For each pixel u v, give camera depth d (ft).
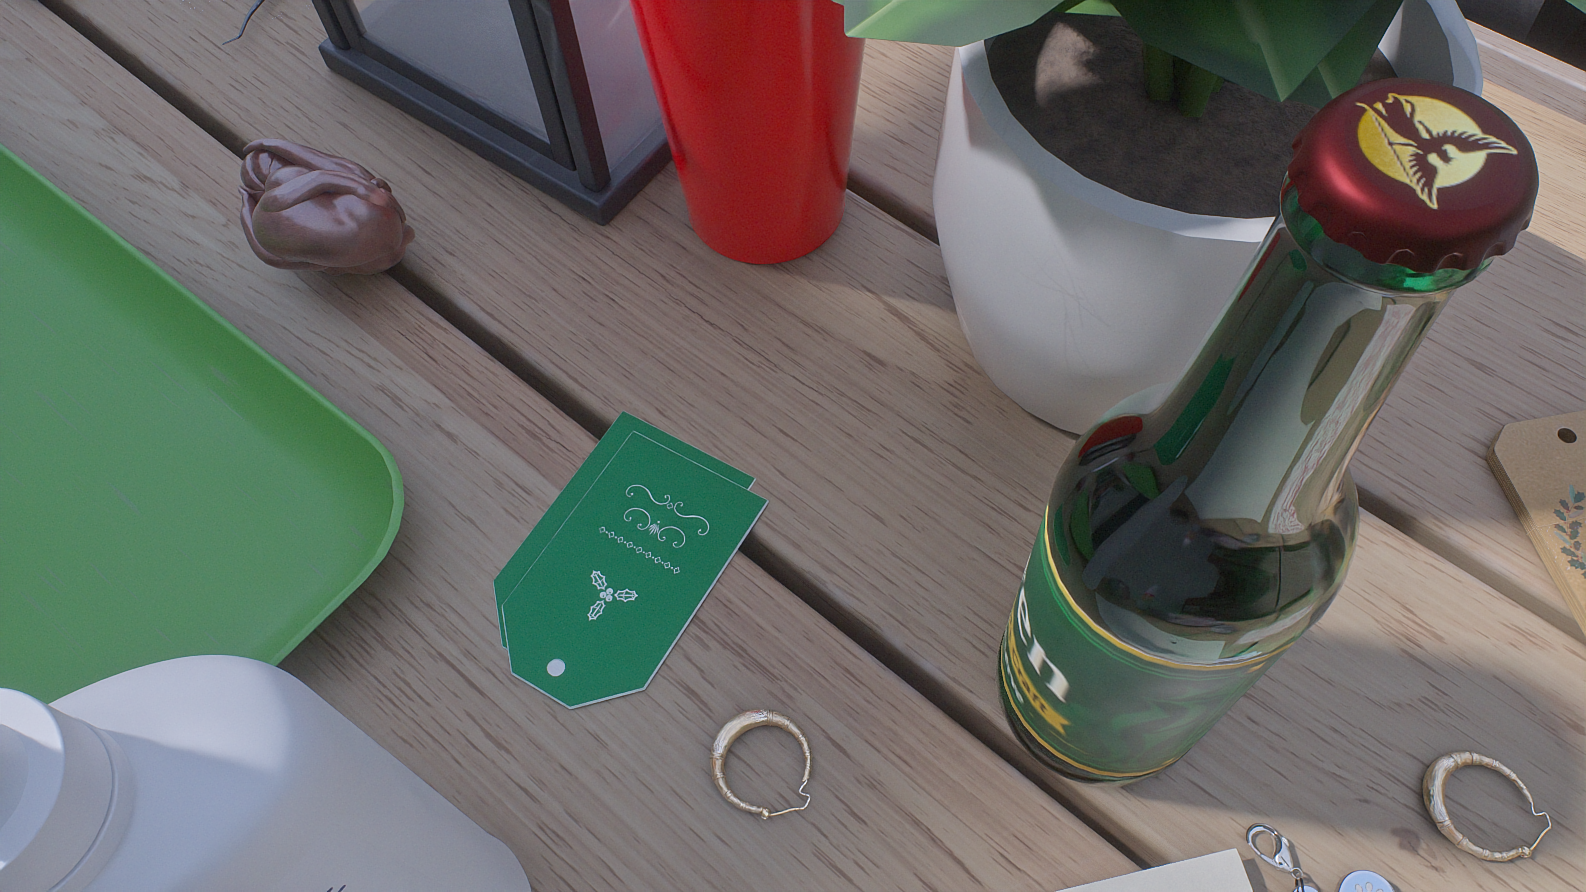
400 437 1.319
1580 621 1.175
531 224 1.468
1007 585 1.214
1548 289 1.382
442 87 1.483
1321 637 1.180
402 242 1.377
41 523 1.258
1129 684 0.854
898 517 1.256
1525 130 2.787
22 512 1.265
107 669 1.176
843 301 1.398
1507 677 1.156
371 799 0.681
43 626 1.200
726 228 1.374
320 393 1.268
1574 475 1.241
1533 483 1.237
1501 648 1.170
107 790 0.542
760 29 1.082
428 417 1.332
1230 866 1.052
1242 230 0.924
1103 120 1.058
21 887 0.510
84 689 0.607
